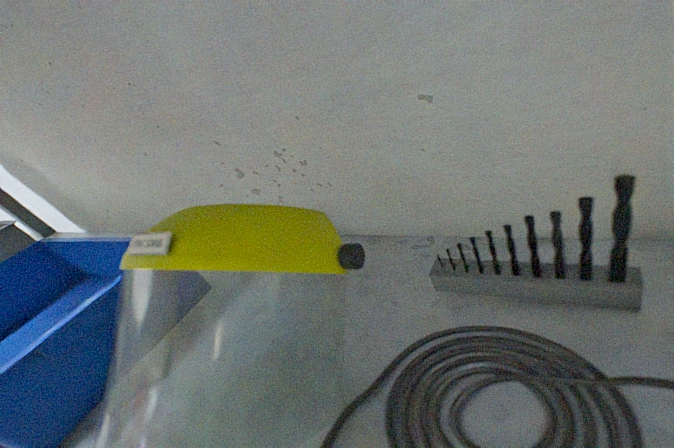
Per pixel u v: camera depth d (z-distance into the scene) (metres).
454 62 0.375
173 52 0.504
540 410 0.273
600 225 0.454
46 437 0.382
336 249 0.336
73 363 0.403
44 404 0.381
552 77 0.352
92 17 0.511
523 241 0.433
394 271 0.461
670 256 0.351
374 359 0.358
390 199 0.560
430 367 0.327
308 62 0.438
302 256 0.305
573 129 0.380
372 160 0.515
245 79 0.492
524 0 0.315
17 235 0.708
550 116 0.379
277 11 0.405
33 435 0.373
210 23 0.448
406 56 0.389
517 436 0.263
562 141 0.394
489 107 0.396
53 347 0.382
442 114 0.423
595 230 0.463
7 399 0.356
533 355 0.311
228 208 0.326
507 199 0.478
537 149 0.412
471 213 0.519
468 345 0.338
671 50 0.303
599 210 0.439
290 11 0.400
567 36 0.323
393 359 0.351
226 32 0.449
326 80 0.447
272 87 0.486
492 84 0.377
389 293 0.430
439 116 0.426
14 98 0.751
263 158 0.600
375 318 0.403
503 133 0.413
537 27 0.326
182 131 0.626
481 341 0.333
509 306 0.361
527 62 0.350
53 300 0.699
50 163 0.918
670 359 0.274
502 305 0.364
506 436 0.265
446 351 0.340
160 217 0.913
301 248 0.308
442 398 0.304
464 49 0.362
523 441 0.259
